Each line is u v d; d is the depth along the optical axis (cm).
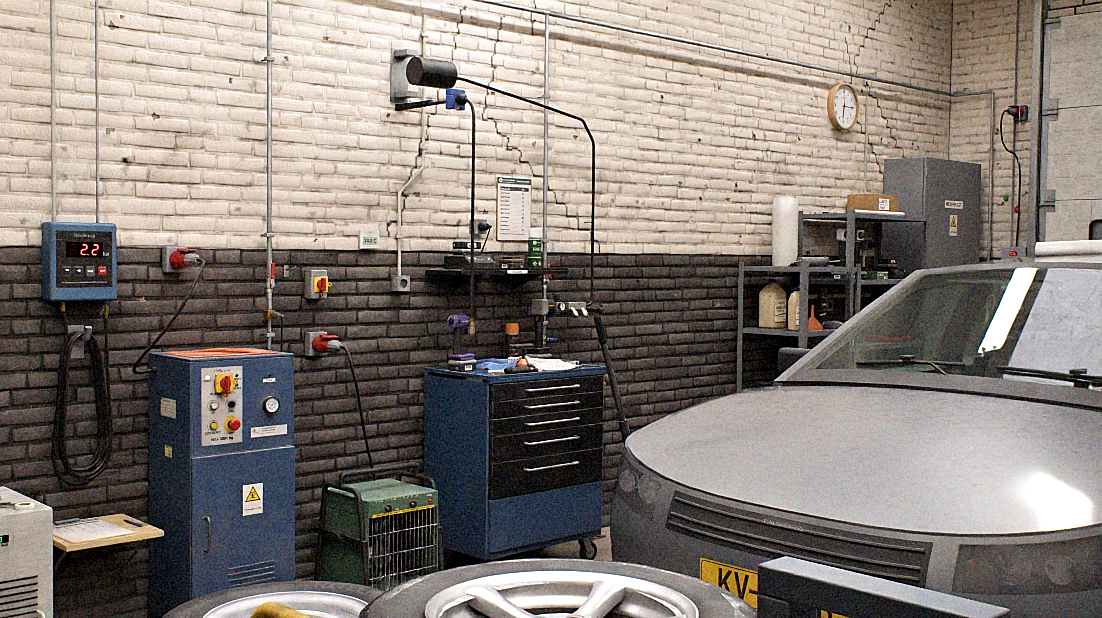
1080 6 776.5
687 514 352.0
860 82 765.3
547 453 517.3
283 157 479.0
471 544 504.3
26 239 411.2
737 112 679.3
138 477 442.1
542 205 577.7
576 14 588.5
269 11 464.3
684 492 356.4
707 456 374.4
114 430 434.9
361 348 508.3
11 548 361.1
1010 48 811.9
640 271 627.8
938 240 779.2
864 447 357.4
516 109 564.1
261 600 246.1
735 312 685.1
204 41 453.8
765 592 116.5
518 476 506.1
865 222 773.7
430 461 524.6
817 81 732.4
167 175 445.2
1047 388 379.9
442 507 518.8
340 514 469.6
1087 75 767.5
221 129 459.7
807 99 725.9
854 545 309.8
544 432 515.6
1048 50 785.8
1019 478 316.8
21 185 409.1
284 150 479.0
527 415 508.9
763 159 698.1
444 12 531.9
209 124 456.1
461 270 513.8
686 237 652.5
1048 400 374.8
